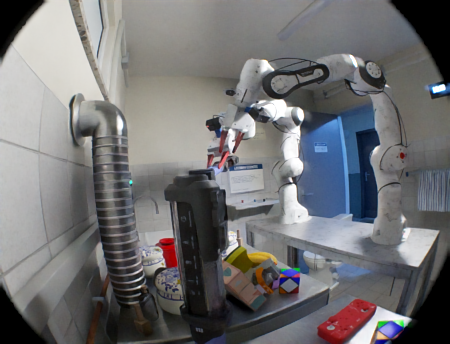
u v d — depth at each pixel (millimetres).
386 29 1135
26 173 220
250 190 2474
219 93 2429
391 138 579
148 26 1310
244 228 2443
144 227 2092
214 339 213
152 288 602
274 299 494
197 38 1584
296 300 467
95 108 467
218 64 2107
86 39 434
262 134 2580
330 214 2451
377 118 645
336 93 2450
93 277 468
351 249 661
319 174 2416
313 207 2374
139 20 1212
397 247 543
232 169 2415
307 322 362
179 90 2279
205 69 2202
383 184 643
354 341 248
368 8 955
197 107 2337
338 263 1778
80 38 420
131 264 484
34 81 223
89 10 570
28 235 203
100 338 346
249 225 1367
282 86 645
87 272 431
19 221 186
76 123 442
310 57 1928
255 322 415
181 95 2284
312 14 1142
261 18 1329
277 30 1486
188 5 1140
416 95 1373
